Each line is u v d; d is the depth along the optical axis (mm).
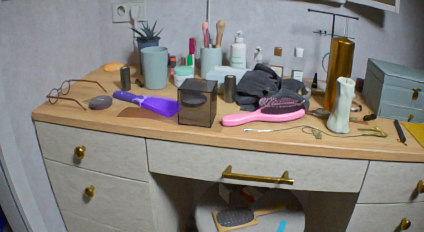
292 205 817
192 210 1296
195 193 1251
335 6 852
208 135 585
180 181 986
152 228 735
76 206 772
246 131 600
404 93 637
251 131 601
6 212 646
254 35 946
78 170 706
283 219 764
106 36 1035
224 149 596
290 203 825
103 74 945
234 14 930
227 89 720
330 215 788
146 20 982
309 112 685
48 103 709
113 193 710
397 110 660
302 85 748
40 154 733
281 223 749
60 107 685
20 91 625
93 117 638
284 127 620
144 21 989
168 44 1009
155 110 667
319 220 907
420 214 580
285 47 943
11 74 580
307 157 571
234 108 705
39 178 726
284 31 922
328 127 609
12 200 602
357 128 622
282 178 564
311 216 1037
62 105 698
